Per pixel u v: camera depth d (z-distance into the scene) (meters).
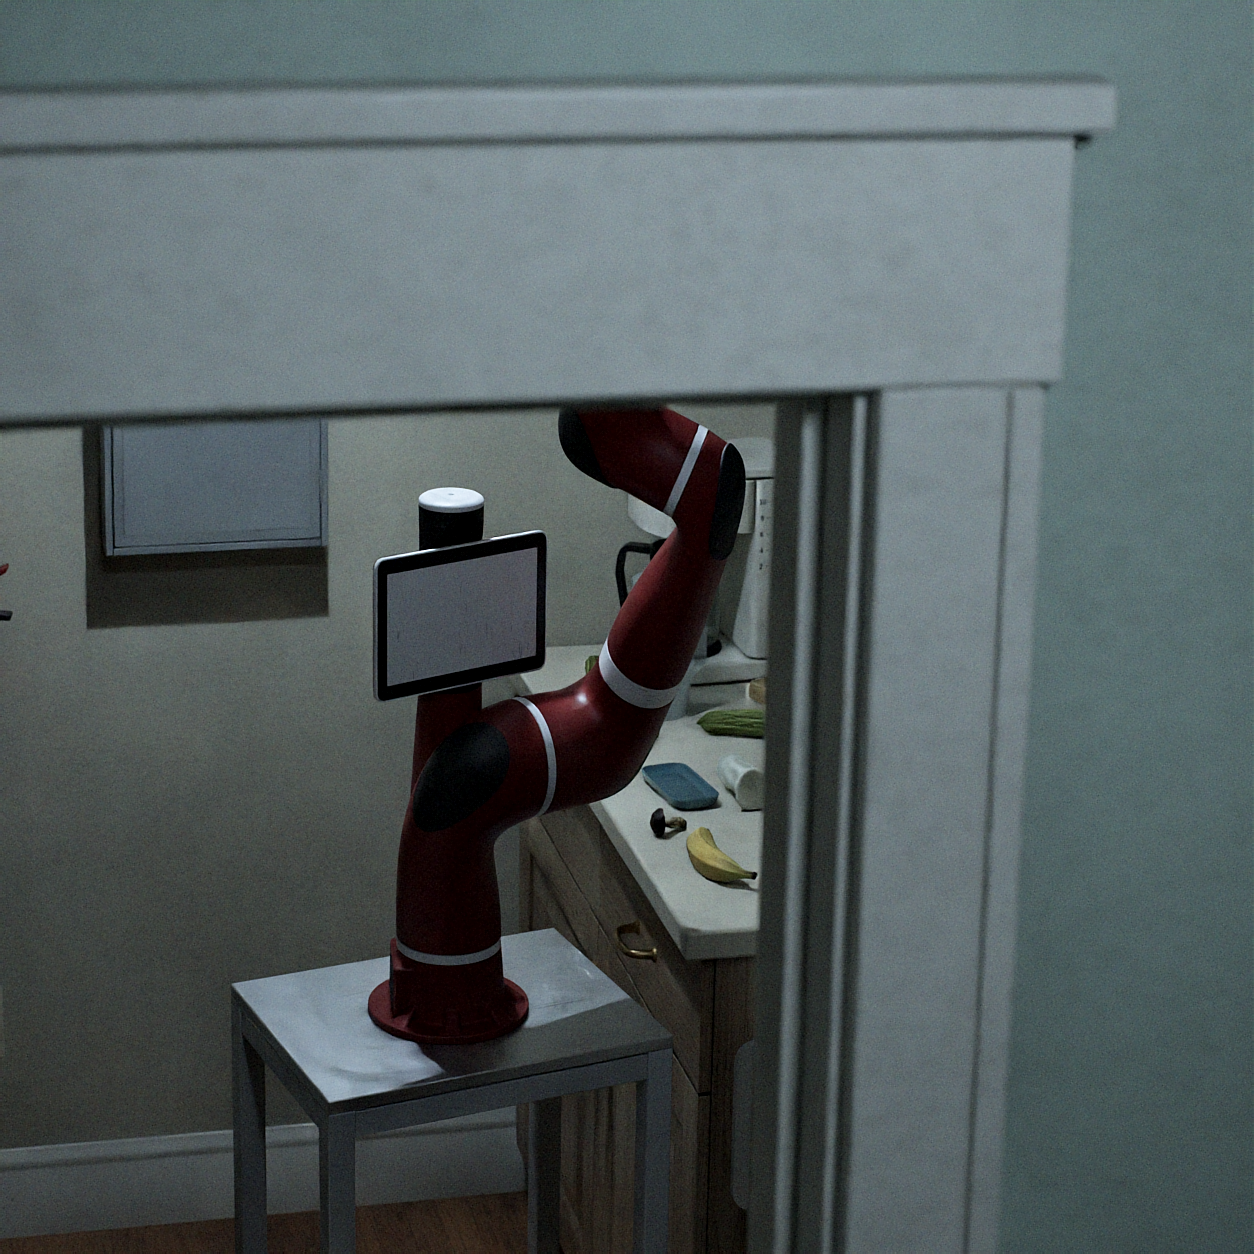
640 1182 3.867
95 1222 5.097
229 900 5.033
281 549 4.909
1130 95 1.301
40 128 1.165
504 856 5.132
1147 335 1.330
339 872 5.068
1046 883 1.384
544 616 3.802
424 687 3.713
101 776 4.928
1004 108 1.257
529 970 3.997
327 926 5.086
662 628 3.648
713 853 4.051
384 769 5.043
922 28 1.272
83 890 4.968
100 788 4.933
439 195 1.222
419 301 1.231
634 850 4.159
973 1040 1.376
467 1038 3.778
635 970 4.283
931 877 1.350
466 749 3.680
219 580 4.897
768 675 1.453
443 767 3.688
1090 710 1.368
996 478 1.311
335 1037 3.788
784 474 1.376
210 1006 5.070
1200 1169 1.442
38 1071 5.025
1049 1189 1.425
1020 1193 1.421
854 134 1.246
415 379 1.238
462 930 3.780
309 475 4.790
